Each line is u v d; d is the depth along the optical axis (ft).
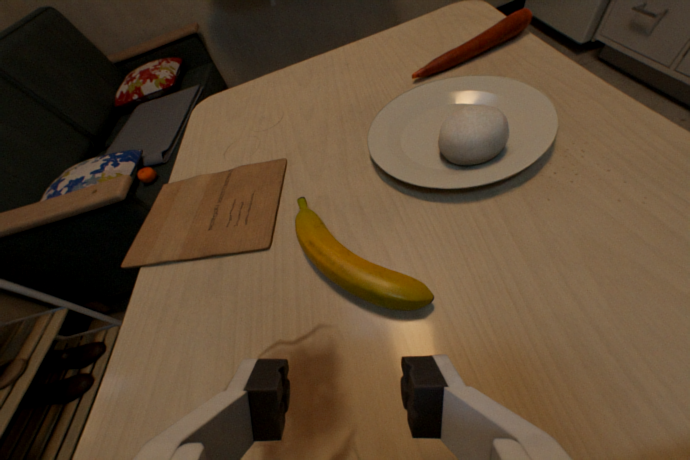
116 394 0.868
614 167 0.839
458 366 0.666
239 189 1.230
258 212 1.125
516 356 0.646
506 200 0.875
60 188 3.266
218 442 0.235
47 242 2.984
